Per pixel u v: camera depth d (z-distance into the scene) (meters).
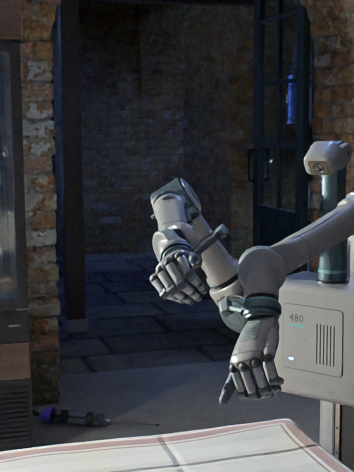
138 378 4.675
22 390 3.505
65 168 5.518
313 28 4.839
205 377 4.686
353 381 1.811
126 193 9.075
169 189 1.839
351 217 1.538
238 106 6.483
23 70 4.053
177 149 9.173
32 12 4.035
